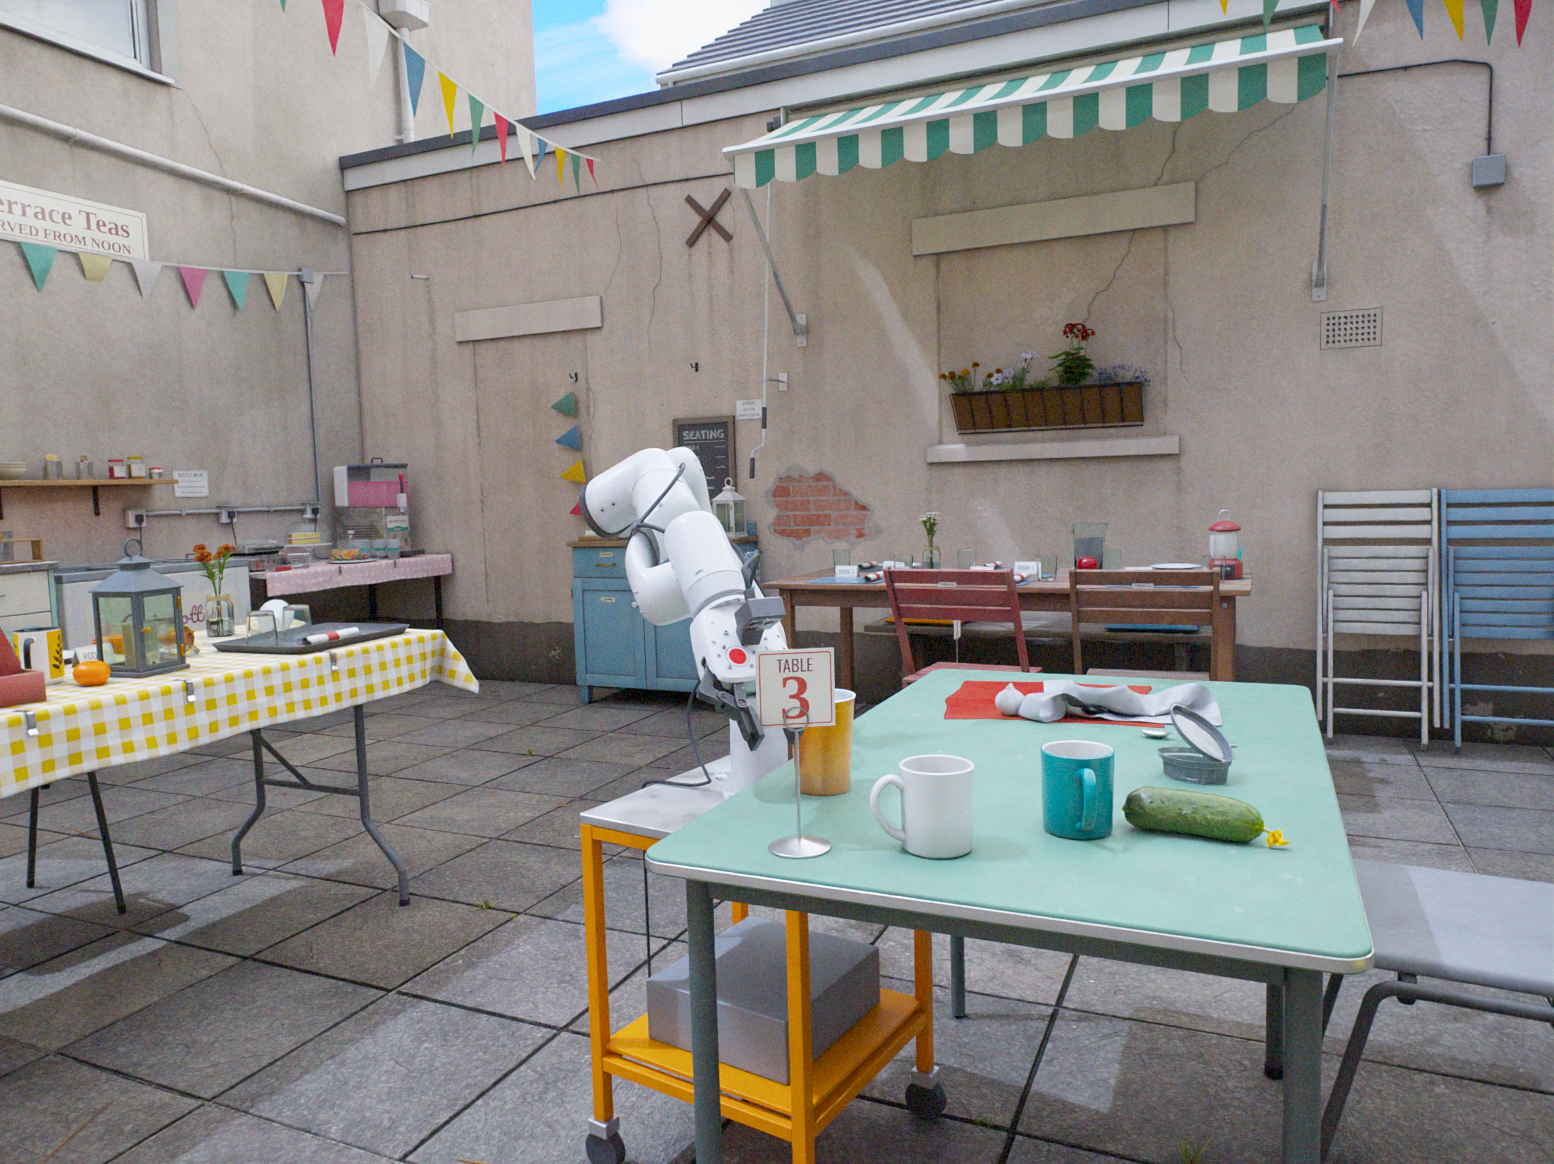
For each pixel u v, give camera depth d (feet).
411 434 21.334
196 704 7.518
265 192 19.465
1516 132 13.403
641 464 4.946
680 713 17.401
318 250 20.824
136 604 7.641
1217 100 12.479
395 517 20.662
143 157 17.332
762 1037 5.321
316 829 11.876
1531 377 13.570
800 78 17.185
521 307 19.858
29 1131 6.300
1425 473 14.148
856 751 5.134
